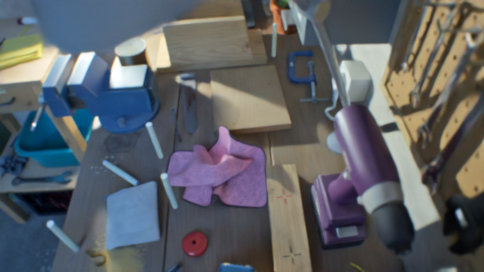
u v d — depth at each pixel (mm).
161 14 147
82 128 1535
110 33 149
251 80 806
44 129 1474
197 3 151
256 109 741
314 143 697
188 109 765
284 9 893
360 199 431
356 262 530
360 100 674
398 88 476
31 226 1540
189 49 818
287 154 680
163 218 590
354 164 395
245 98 765
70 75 715
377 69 599
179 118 753
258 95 770
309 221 582
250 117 725
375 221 356
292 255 514
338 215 508
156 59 903
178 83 832
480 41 279
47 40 168
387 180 363
